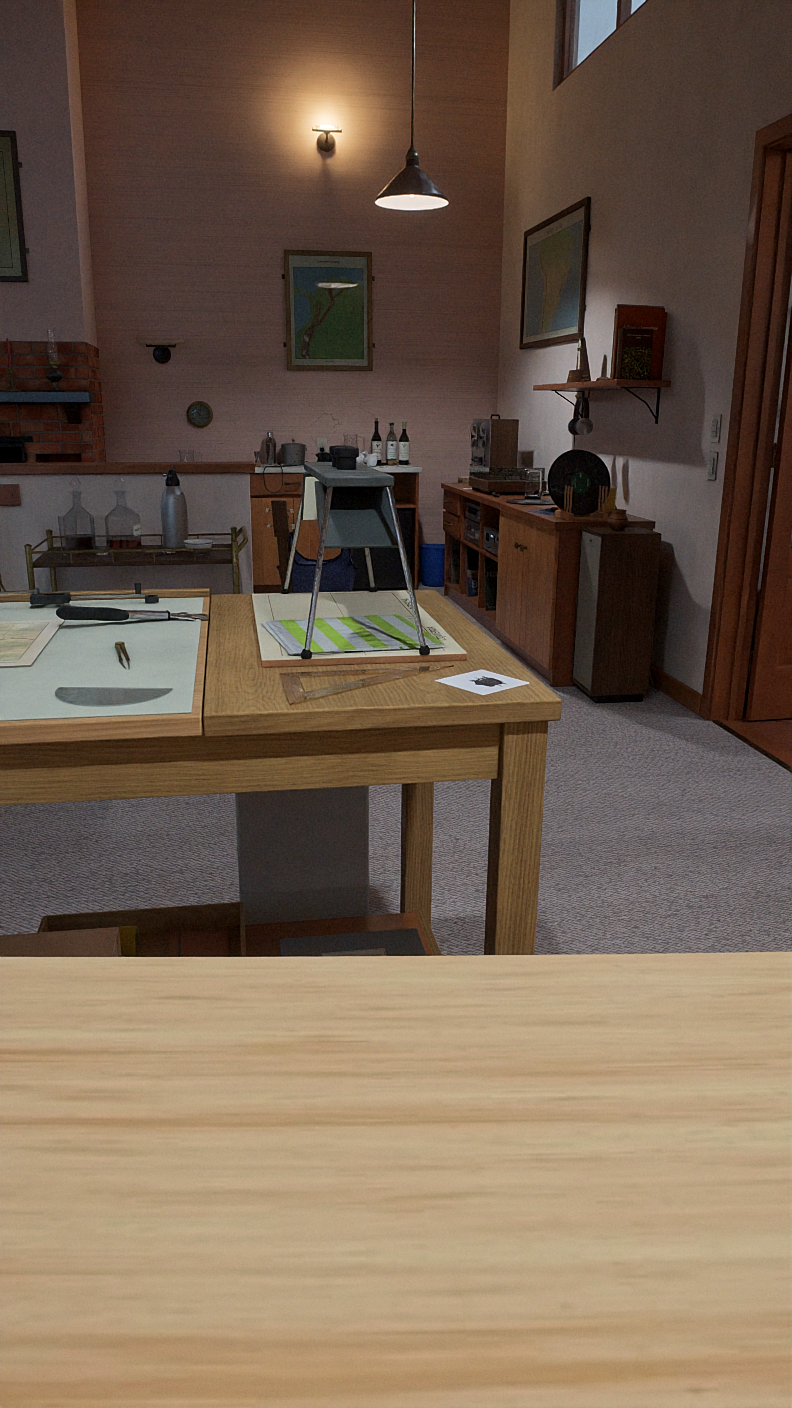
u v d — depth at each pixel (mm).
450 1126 707
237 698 1230
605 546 4125
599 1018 836
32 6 5416
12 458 6080
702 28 3876
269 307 6662
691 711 4247
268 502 6561
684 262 4149
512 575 5086
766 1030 819
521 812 1300
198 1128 702
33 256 5799
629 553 4150
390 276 6737
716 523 3990
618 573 4169
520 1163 672
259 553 6650
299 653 1397
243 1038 805
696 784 3411
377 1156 677
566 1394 509
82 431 6139
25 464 3665
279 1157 675
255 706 1198
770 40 3403
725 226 3793
